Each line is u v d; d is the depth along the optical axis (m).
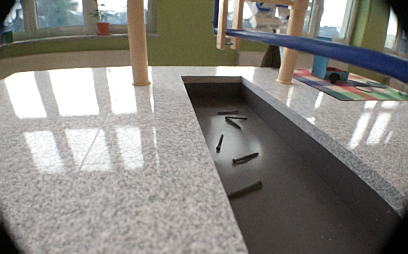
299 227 0.314
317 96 0.640
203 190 0.255
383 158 0.329
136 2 0.543
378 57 0.161
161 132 0.384
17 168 0.265
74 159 0.297
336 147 0.381
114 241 0.186
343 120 0.475
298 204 0.359
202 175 0.280
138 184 0.259
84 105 0.490
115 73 0.801
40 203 0.216
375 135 0.409
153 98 0.552
